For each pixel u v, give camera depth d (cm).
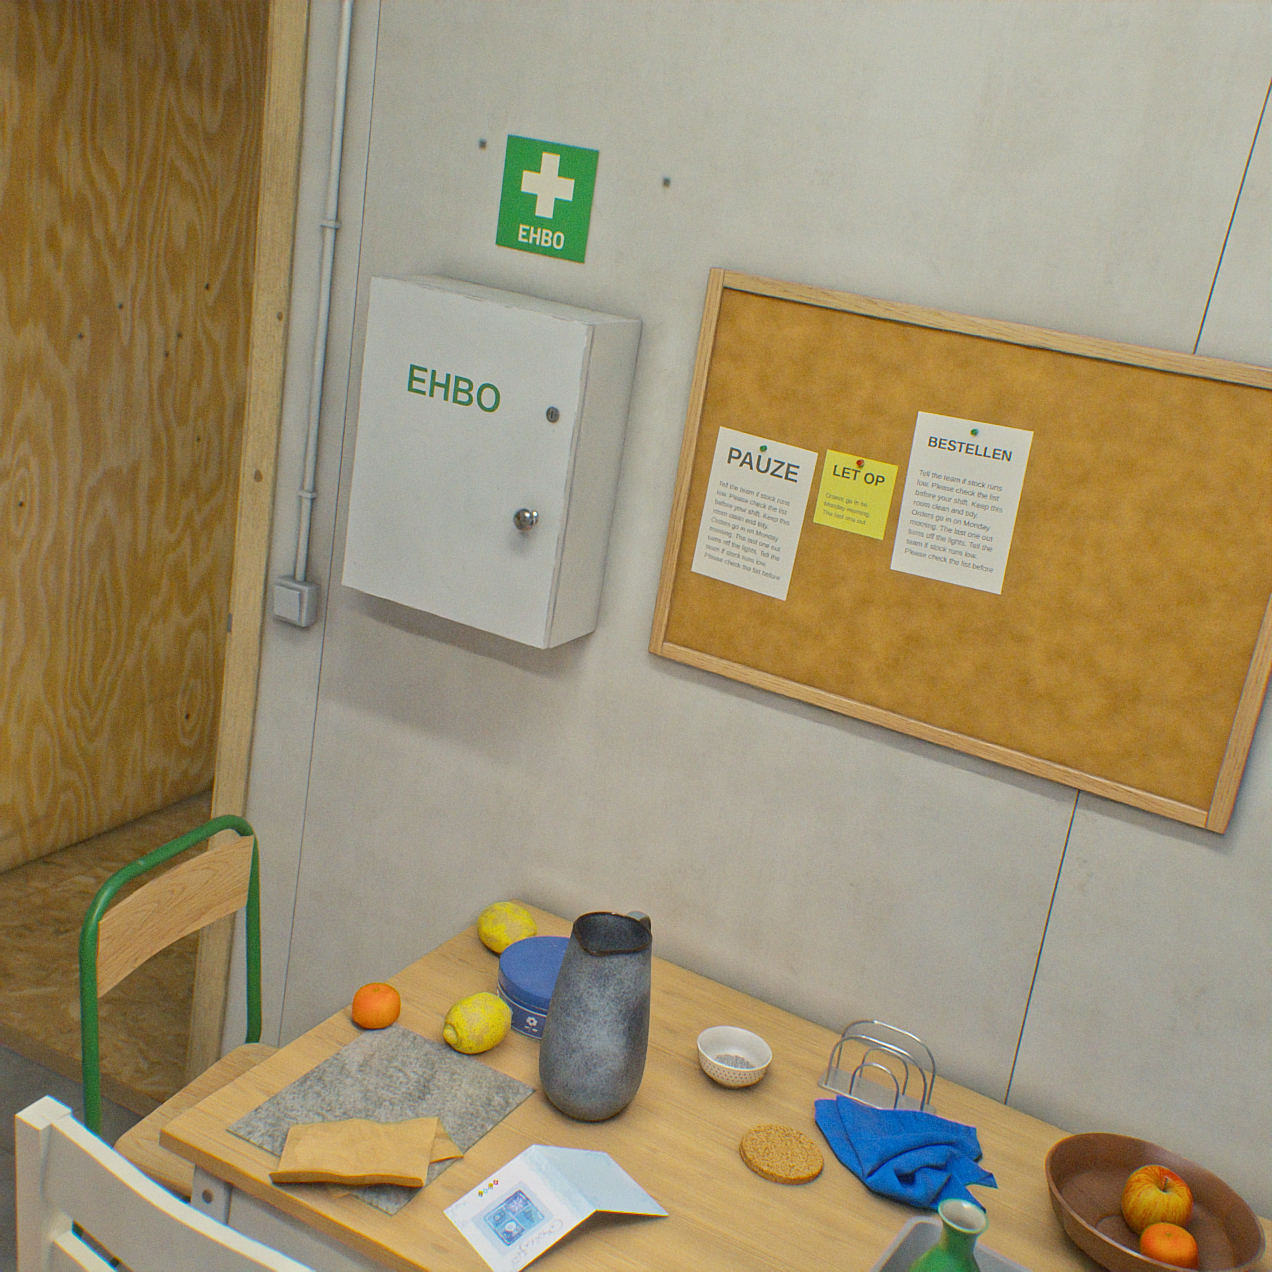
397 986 222.2
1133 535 196.2
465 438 223.4
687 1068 213.9
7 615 365.4
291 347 253.9
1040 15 191.9
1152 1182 194.0
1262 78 182.4
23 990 342.1
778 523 217.9
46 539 369.1
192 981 353.4
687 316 220.3
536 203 227.9
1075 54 190.9
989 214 198.6
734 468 219.5
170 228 377.0
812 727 223.1
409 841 261.7
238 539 266.0
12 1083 312.6
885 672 214.7
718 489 221.3
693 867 236.8
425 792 258.2
